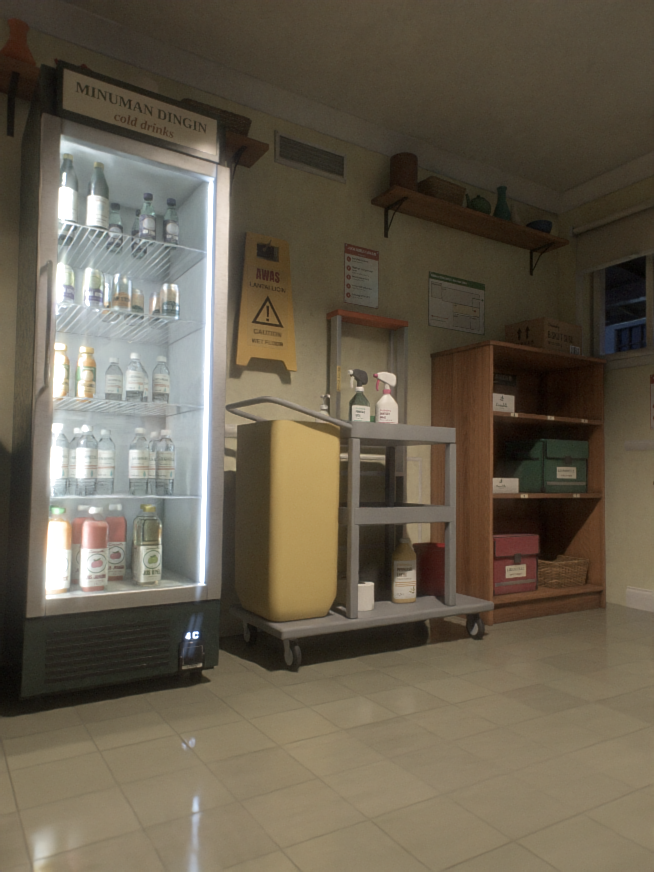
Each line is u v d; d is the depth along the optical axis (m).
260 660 2.368
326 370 3.046
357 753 1.592
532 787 1.436
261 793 1.388
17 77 2.239
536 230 3.583
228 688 2.057
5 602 2.256
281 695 1.998
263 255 2.869
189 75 2.708
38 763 1.524
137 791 1.393
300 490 2.308
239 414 2.608
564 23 2.463
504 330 3.708
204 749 1.604
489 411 3.021
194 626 2.061
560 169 3.599
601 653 2.543
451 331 3.486
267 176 2.912
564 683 2.162
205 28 2.511
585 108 3.014
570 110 3.030
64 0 2.385
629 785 1.458
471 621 2.728
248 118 2.661
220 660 2.362
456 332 3.506
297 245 2.984
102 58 2.540
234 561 2.761
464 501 3.140
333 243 3.092
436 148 3.363
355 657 2.424
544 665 2.364
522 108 3.015
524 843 1.219
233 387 2.786
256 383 2.846
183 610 2.043
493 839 1.230
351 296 3.134
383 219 3.261
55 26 2.433
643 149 3.381
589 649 2.599
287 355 2.854
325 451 2.370
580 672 2.289
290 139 2.976
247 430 2.461
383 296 3.244
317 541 2.341
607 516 3.623
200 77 2.730
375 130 3.178
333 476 2.385
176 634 2.029
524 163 3.533
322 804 1.346
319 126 3.055
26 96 2.357
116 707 1.883
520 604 3.112
